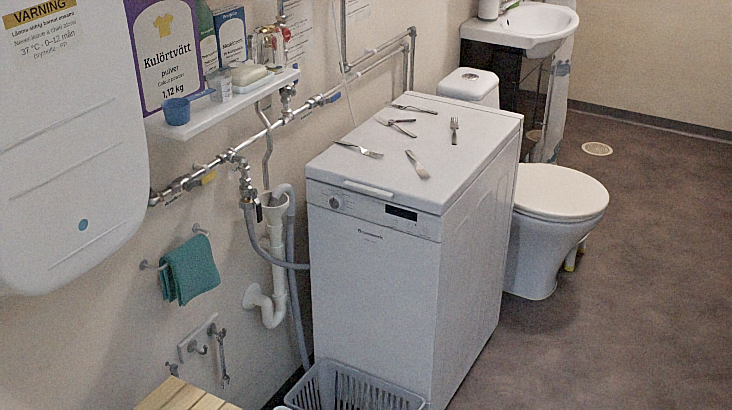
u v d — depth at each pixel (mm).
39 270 984
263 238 1913
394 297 1914
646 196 3426
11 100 875
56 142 952
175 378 1542
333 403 2195
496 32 2706
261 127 1782
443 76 2764
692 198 3408
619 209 3316
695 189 3484
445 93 2500
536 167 2716
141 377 1619
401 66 2407
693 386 2334
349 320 2047
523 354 2468
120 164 1067
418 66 2531
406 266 1841
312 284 2057
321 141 2064
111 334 1495
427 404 2044
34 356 1324
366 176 1799
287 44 1786
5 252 926
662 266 2919
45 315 1323
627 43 3967
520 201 2497
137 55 1236
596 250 3019
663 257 2975
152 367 1646
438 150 1927
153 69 1277
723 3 3630
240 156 1615
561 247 2562
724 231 3153
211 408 1468
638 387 2331
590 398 2290
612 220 3230
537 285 2697
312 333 2339
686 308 2684
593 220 2480
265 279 1989
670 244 3061
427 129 2043
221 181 1695
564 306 2695
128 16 1195
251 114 1731
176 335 1695
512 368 2409
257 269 1939
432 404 2070
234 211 1774
